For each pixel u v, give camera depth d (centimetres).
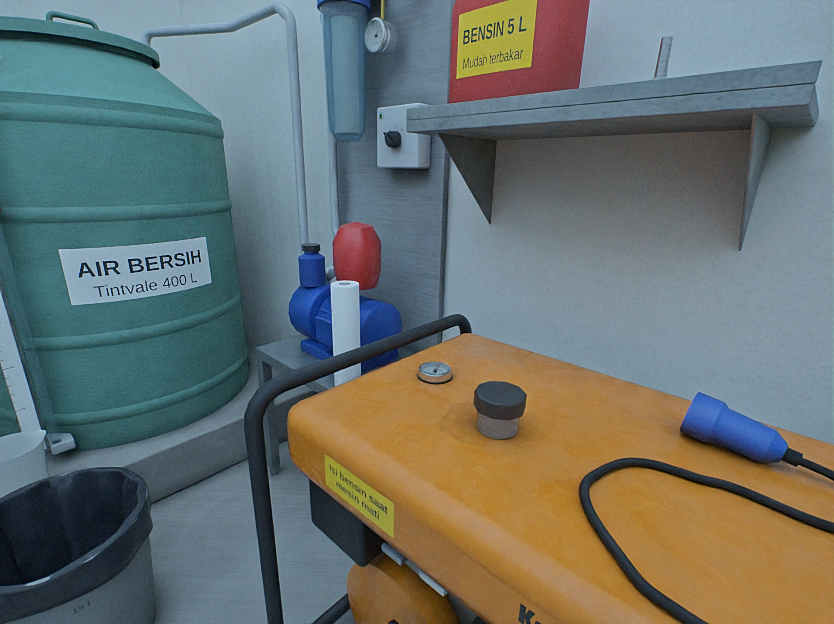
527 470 49.3
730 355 72.2
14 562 83.0
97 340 111.2
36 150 95.8
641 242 77.7
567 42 65.8
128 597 79.4
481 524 42.0
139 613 83.1
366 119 114.4
